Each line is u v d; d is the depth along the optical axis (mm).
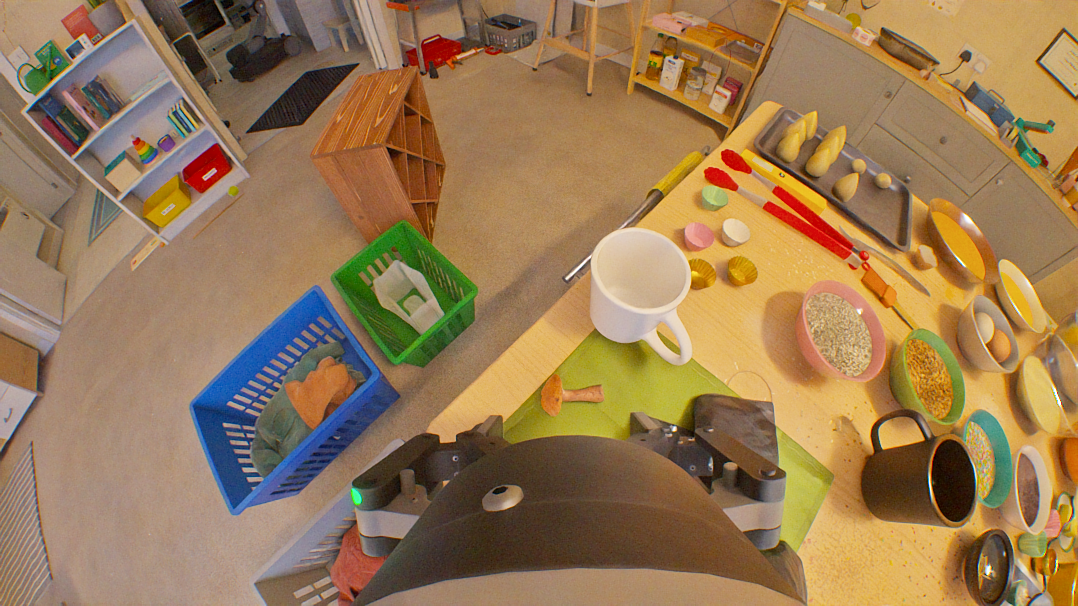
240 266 1265
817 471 268
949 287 379
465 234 1340
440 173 1495
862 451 274
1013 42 543
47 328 946
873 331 294
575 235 1342
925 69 746
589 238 1337
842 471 267
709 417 273
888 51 824
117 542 637
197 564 684
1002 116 670
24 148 1093
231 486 645
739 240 400
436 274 1151
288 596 569
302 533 595
